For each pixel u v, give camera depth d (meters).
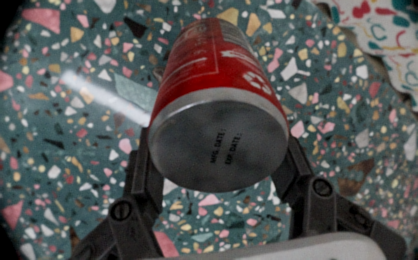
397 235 0.079
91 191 0.371
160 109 0.080
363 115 0.463
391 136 0.503
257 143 0.093
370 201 0.547
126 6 0.309
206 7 0.336
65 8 0.289
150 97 0.353
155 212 0.100
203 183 0.109
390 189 0.557
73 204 0.370
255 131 0.087
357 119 0.461
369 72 0.437
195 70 0.084
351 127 0.463
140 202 0.088
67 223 0.376
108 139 0.356
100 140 0.353
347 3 0.337
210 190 0.111
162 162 0.095
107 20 0.308
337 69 0.417
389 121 0.488
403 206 0.600
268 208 0.468
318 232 0.075
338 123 0.452
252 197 0.451
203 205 0.429
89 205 0.377
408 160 0.546
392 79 0.450
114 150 0.363
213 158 0.100
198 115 0.079
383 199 0.560
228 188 0.111
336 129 0.454
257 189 0.448
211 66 0.084
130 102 0.348
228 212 0.447
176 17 0.330
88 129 0.344
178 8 0.327
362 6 0.311
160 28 0.329
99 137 0.351
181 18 0.332
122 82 0.338
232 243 0.472
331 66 0.412
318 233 0.075
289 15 0.368
